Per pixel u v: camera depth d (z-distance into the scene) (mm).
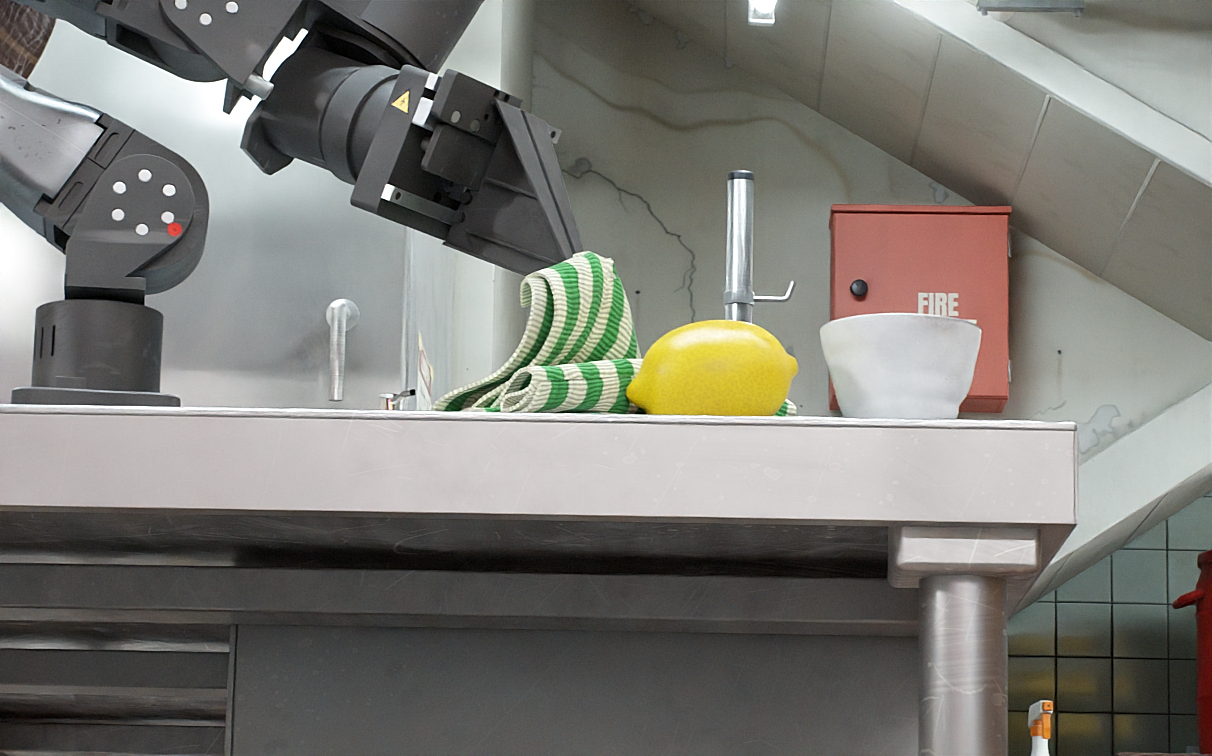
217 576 1835
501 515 1415
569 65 6161
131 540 1792
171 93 4510
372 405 4413
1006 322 5881
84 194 1592
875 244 5918
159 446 1423
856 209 5928
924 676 1428
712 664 1924
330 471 1418
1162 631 6661
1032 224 5982
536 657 1928
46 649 2275
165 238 1583
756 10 5087
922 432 1412
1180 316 5973
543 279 1505
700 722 1917
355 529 1733
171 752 2848
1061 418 5996
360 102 1599
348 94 1605
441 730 1922
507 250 1560
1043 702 5993
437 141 1550
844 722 1915
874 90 5784
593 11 6181
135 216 1583
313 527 1730
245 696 1930
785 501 1408
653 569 1859
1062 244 5988
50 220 1590
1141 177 5363
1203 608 6224
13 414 1428
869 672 1920
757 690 1920
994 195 5952
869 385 1483
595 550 1790
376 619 1852
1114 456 5956
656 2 6075
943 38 5296
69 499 1419
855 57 5669
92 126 1596
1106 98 5212
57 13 1650
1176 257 5655
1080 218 5773
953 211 5921
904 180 6094
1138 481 5946
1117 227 5694
